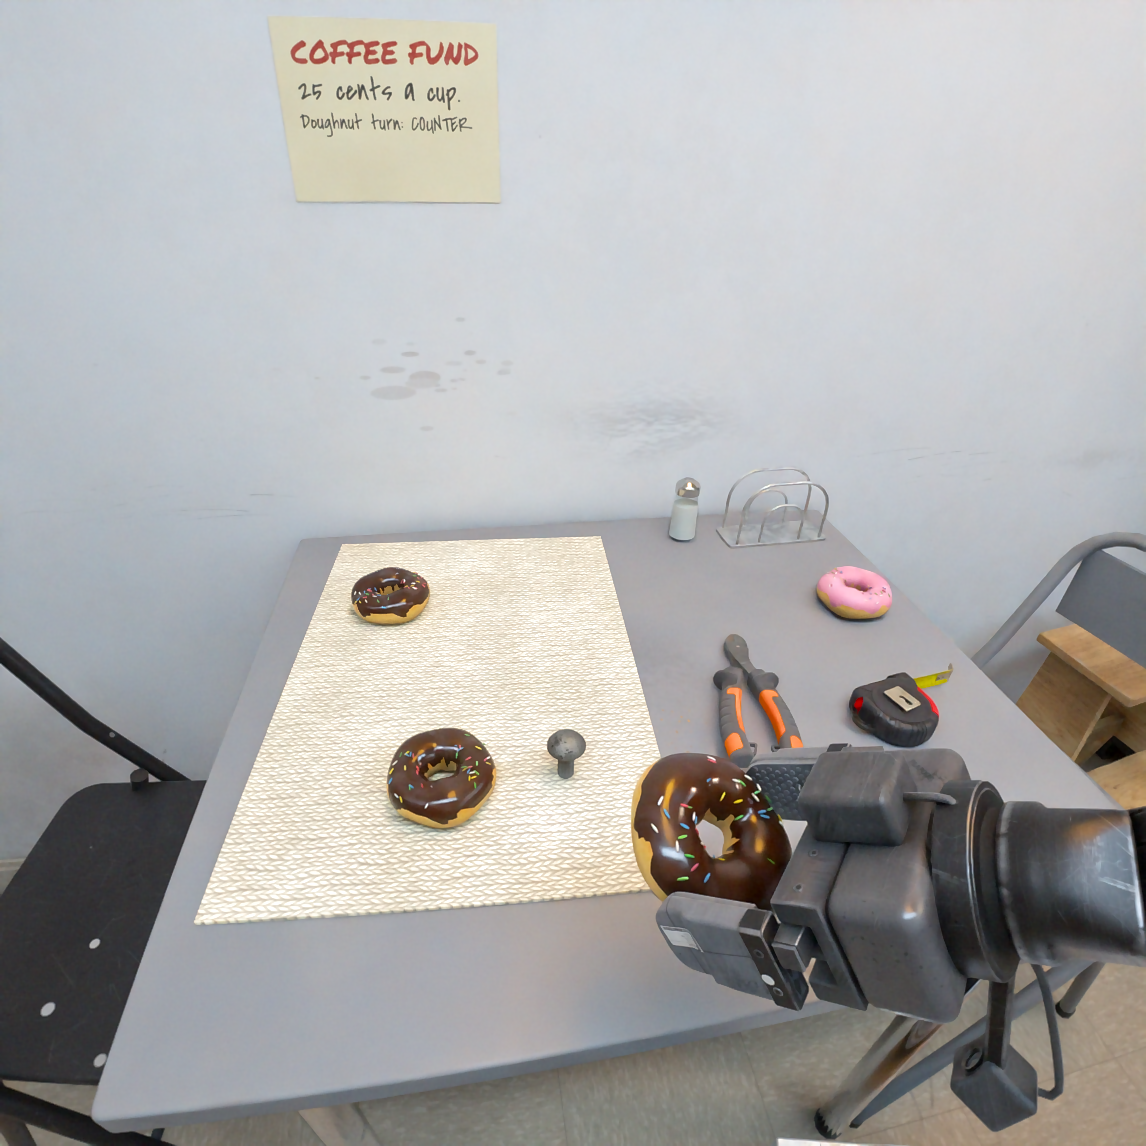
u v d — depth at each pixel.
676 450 0.869
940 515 1.018
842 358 0.835
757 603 0.738
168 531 0.802
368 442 0.787
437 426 0.791
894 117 0.682
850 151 0.695
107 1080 0.325
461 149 0.631
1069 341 0.879
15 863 1.083
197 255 0.641
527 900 0.425
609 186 0.675
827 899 0.220
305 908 0.413
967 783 0.226
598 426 0.829
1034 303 0.837
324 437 0.773
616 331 0.765
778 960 0.226
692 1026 0.365
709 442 0.871
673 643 0.671
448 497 0.848
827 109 0.667
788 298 0.778
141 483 0.762
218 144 0.592
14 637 0.844
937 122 0.691
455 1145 0.851
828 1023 0.999
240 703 0.575
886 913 0.200
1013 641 1.235
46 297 0.634
